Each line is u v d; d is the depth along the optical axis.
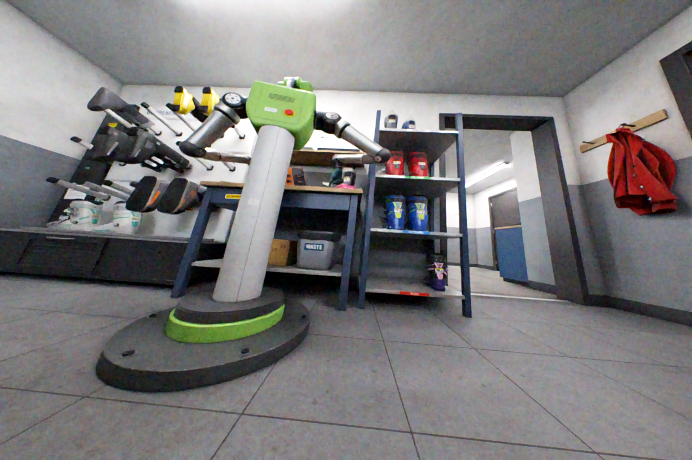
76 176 1.438
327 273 0.905
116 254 1.029
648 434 0.328
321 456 0.260
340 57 1.489
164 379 0.354
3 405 0.303
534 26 1.206
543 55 1.375
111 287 0.961
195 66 1.653
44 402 0.313
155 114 1.348
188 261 0.919
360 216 1.473
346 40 1.362
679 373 0.523
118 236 1.069
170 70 1.710
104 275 1.001
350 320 0.741
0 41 1.258
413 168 1.178
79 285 0.959
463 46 1.351
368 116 1.720
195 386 0.363
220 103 0.788
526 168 2.014
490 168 3.227
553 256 1.485
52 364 0.400
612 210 1.297
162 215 1.366
